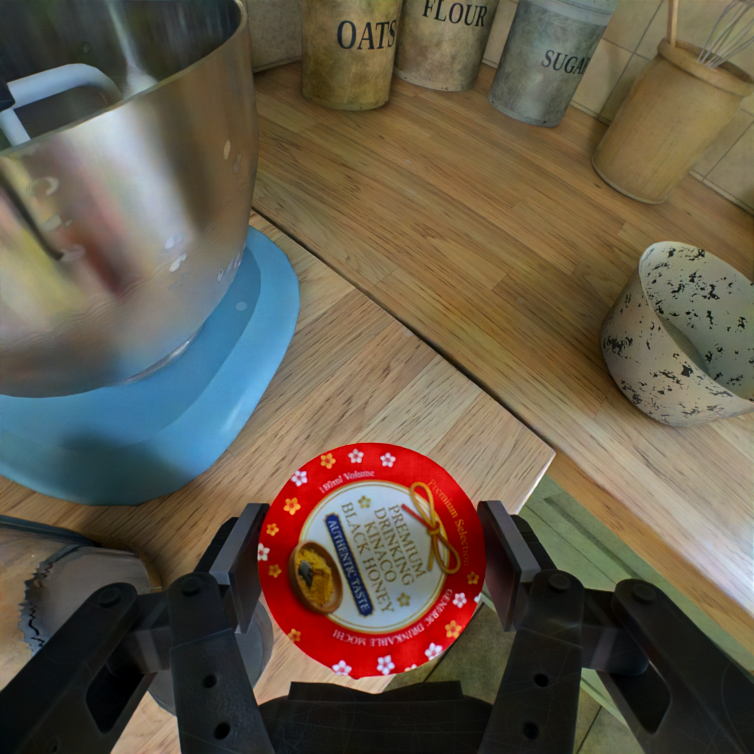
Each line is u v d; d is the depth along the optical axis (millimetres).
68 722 51
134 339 129
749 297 259
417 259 321
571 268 342
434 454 239
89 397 195
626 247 374
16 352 96
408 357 272
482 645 924
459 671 888
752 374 253
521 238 354
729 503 239
